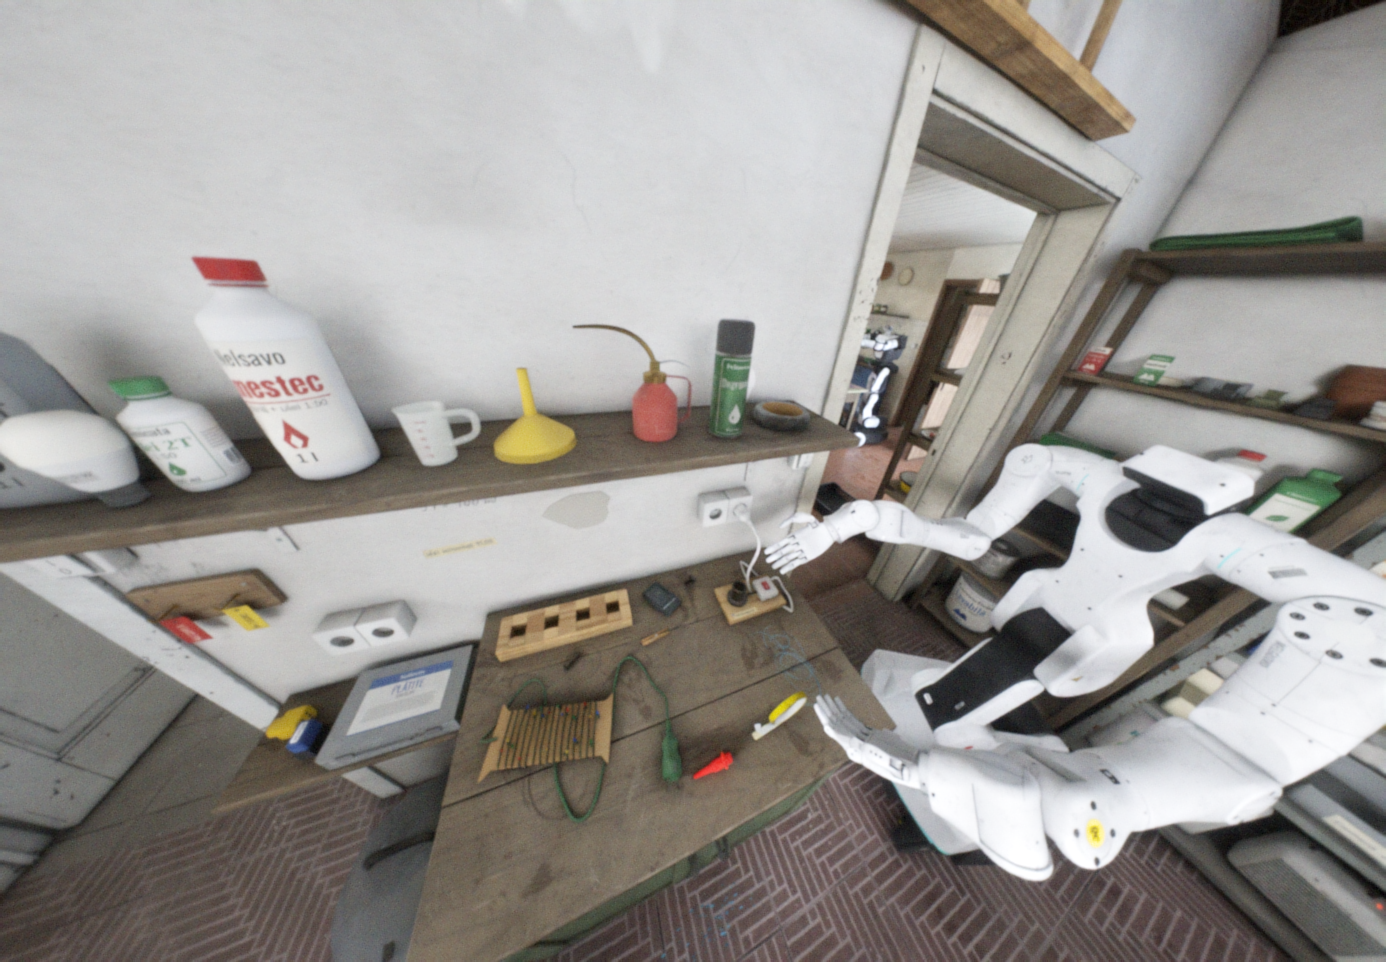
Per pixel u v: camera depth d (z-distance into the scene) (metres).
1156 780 0.355
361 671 0.711
